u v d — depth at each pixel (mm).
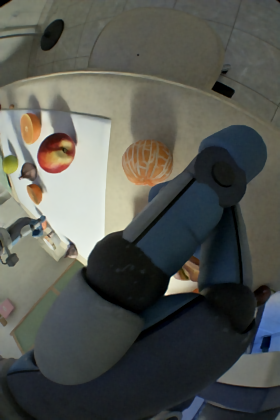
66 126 212
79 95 169
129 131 175
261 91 406
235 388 78
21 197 587
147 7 111
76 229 418
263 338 1583
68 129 215
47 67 743
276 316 1188
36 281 1410
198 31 134
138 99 145
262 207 147
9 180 606
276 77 308
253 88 419
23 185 480
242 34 231
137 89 137
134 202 244
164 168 142
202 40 148
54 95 183
